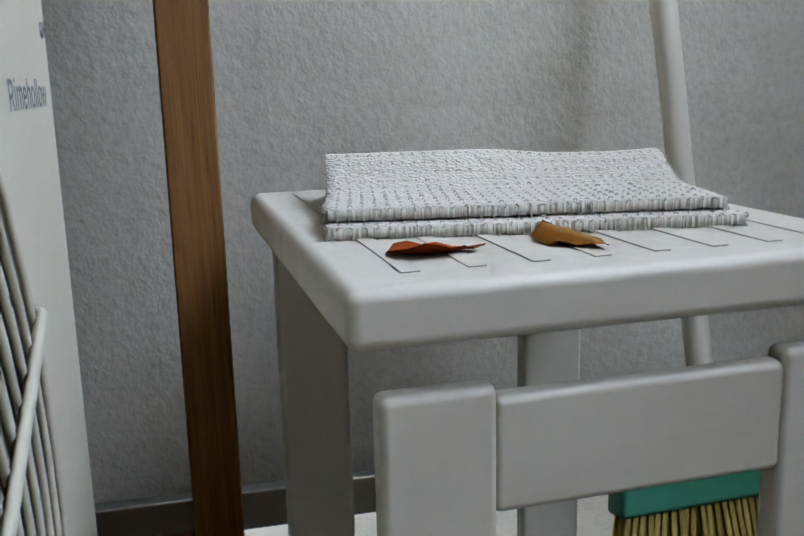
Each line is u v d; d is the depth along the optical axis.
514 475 0.353
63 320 0.436
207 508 0.622
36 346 0.272
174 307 0.721
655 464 0.370
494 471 0.350
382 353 0.770
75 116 0.675
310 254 0.389
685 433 0.371
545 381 0.663
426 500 0.343
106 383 0.720
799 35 0.803
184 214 0.579
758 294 0.360
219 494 0.622
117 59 0.674
